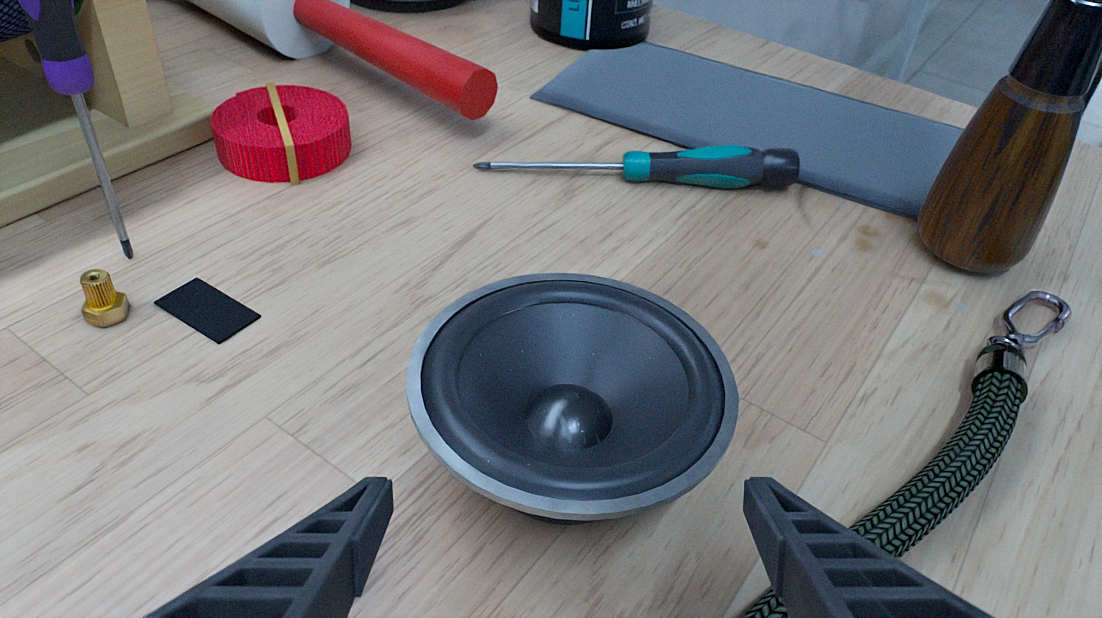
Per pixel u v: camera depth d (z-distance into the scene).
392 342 0.243
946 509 0.200
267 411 0.219
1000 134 0.261
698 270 0.284
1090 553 0.205
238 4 0.370
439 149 0.333
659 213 0.310
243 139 0.297
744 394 0.239
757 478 0.148
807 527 0.131
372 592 0.181
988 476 0.222
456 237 0.287
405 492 0.203
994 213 0.272
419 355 0.191
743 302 0.272
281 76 0.372
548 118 0.362
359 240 0.281
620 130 0.359
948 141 0.372
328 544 0.123
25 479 0.196
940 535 0.206
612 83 0.389
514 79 0.389
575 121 0.362
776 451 0.223
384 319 0.251
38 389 0.218
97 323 0.237
